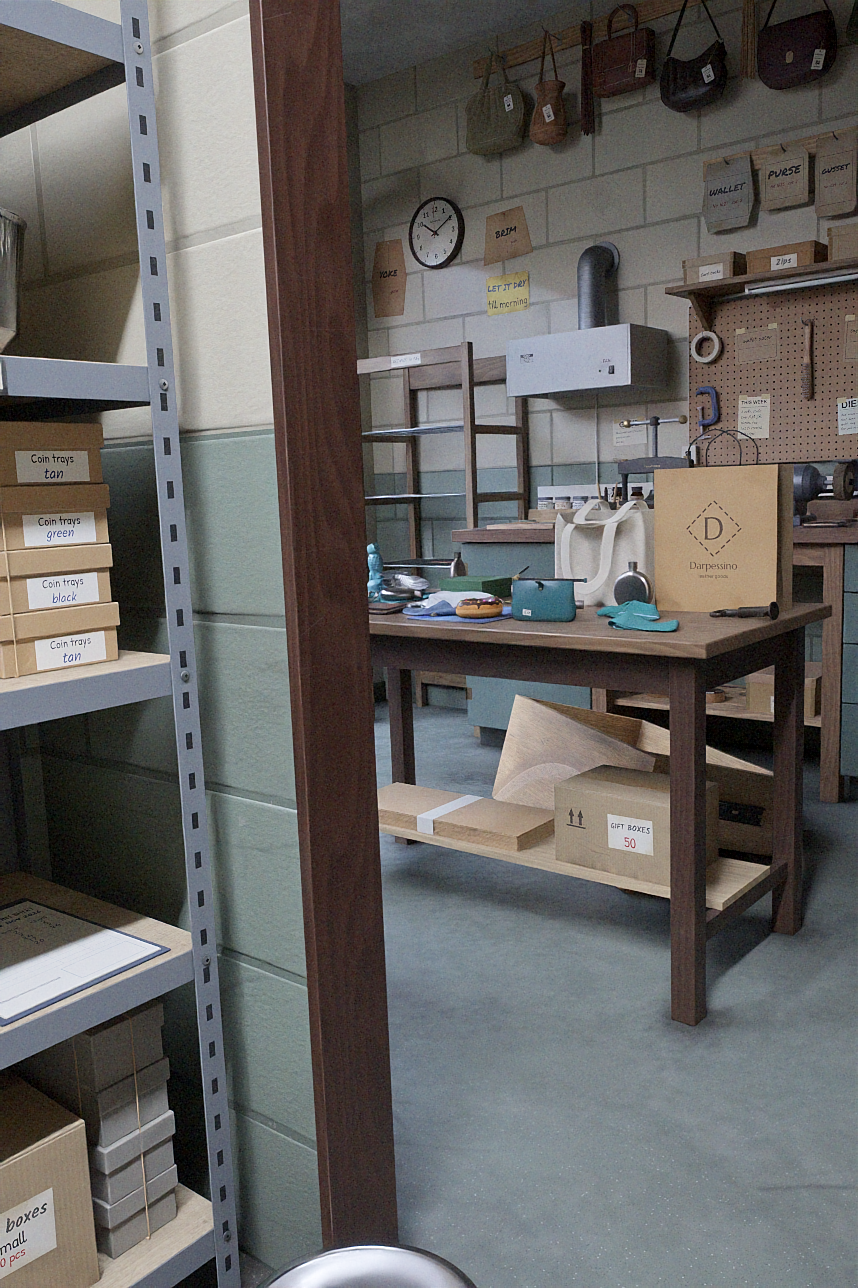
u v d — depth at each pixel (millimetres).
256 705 1321
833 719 3410
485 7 4214
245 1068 1442
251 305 1226
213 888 1427
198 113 1237
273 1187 1440
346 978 1342
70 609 1238
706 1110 1804
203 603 1356
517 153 4498
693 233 4069
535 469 4664
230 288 1244
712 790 2365
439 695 5193
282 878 1335
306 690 1254
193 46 1227
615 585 2394
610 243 4276
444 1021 2139
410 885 2878
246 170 1202
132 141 1182
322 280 1230
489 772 3977
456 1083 1915
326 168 1223
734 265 3795
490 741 4379
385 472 5209
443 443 4960
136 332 1365
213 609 1345
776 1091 1851
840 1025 2063
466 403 4331
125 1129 1333
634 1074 1922
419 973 2355
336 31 1221
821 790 3468
